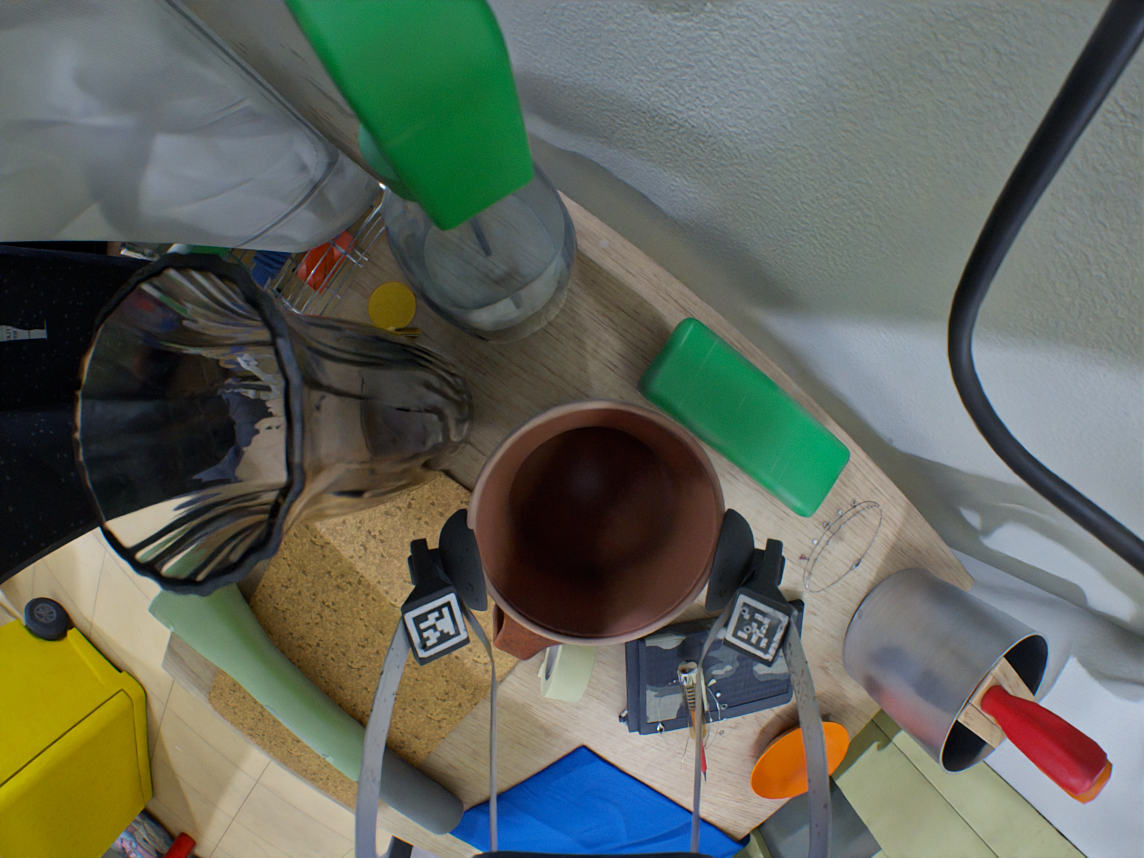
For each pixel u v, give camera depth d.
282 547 0.276
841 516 0.293
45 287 0.163
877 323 0.217
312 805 1.081
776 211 0.202
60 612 0.948
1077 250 0.080
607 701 0.299
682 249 0.320
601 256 0.272
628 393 0.280
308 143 0.171
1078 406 0.123
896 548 0.300
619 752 0.304
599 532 0.253
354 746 0.257
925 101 0.090
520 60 0.211
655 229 0.319
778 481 0.248
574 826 0.308
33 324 0.157
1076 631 0.214
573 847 0.311
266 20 0.314
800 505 0.251
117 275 0.236
